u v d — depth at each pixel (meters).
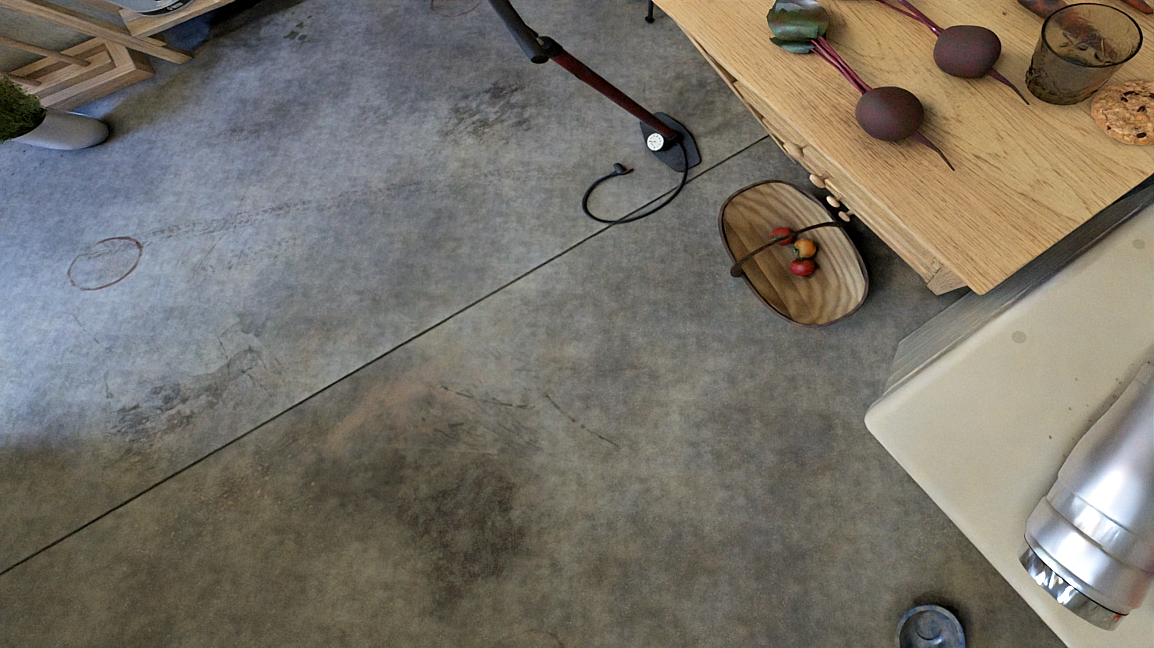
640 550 1.088
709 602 1.050
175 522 1.126
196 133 1.521
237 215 1.413
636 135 1.488
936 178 0.475
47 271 1.360
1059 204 0.463
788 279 1.269
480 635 1.036
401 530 1.111
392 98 1.556
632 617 1.043
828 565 1.071
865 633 1.025
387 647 1.032
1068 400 0.442
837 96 0.513
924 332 0.931
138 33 1.504
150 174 1.469
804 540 1.089
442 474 1.152
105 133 1.508
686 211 1.392
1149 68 0.519
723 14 0.558
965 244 0.450
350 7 1.703
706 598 1.053
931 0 0.559
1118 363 0.453
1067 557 0.337
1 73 1.476
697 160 1.439
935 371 0.456
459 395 1.218
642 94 1.544
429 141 1.494
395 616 1.052
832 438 1.165
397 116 1.530
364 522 1.118
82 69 1.564
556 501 1.127
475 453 1.168
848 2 0.561
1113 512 0.343
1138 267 0.487
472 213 1.401
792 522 1.102
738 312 1.281
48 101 1.525
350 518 1.122
